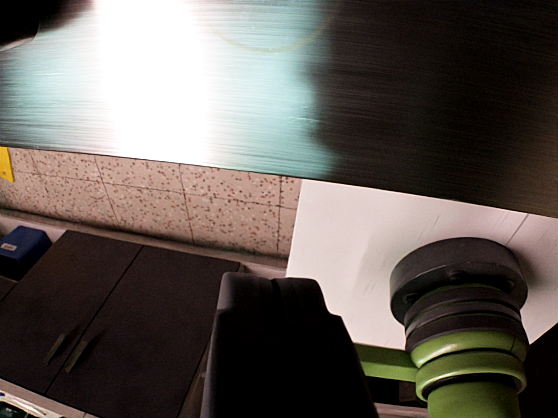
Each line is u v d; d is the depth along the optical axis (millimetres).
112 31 125
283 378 56
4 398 1139
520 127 120
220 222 1479
